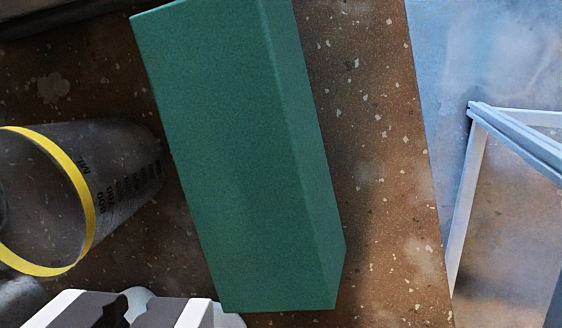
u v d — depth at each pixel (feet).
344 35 0.962
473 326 4.299
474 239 4.001
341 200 1.097
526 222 3.813
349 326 1.219
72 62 1.194
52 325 0.255
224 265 0.911
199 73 0.781
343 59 0.980
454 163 3.825
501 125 2.535
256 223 0.853
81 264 1.453
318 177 0.926
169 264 1.337
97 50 1.158
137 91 1.164
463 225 3.527
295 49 0.915
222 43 0.750
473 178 3.379
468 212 3.480
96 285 1.466
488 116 2.857
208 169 0.843
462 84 3.591
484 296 4.159
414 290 1.122
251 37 0.732
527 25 3.319
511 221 3.848
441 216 4.019
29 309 1.474
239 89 0.769
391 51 0.944
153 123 1.183
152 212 1.288
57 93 1.244
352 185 1.075
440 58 3.574
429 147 3.842
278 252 0.860
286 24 0.870
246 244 0.876
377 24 0.934
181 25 0.761
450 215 3.991
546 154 1.829
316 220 0.838
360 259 1.137
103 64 1.167
